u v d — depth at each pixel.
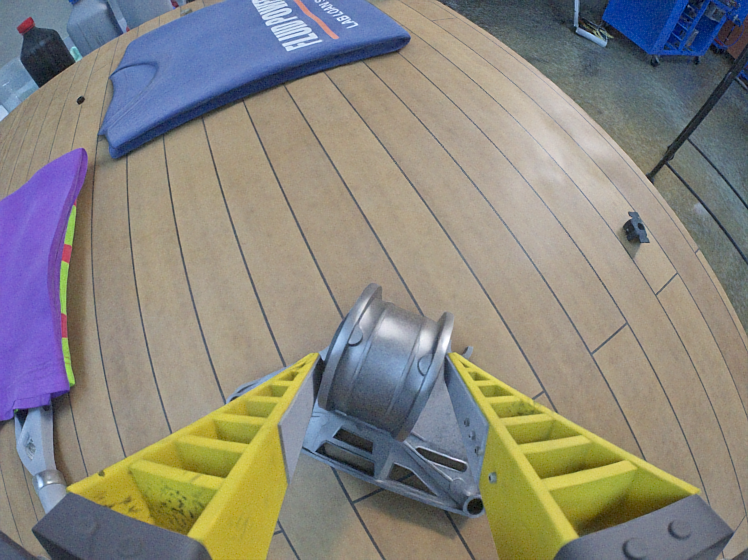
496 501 0.065
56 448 0.150
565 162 0.243
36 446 0.136
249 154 0.244
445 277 0.202
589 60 1.885
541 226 0.217
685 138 1.019
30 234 0.189
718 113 1.844
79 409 0.164
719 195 1.404
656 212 0.226
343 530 0.145
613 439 0.159
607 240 0.214
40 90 0.352
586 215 0.222
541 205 0.224
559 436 0.072
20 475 0.136
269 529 0.064
